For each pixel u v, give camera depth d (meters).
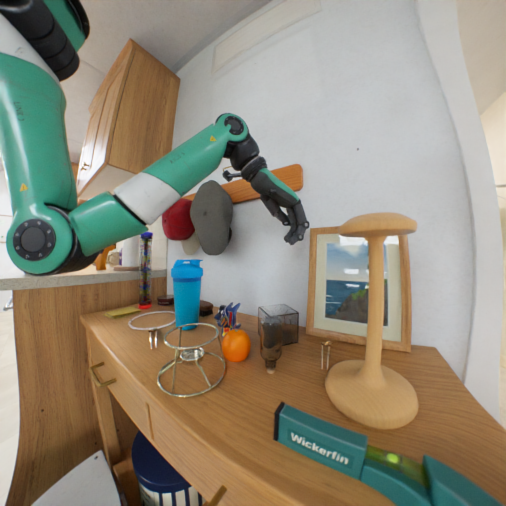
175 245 0.862
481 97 0.904
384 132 0.397
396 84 0.373
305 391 0.234
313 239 0.469
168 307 0.633
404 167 0.373
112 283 0.666
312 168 0.501
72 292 0.543
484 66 0.738
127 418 0.646
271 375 0.274
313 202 0.496
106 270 0.753
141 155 0.773
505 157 0.897
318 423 0.144
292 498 0.101
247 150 0.316
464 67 0.274
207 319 0.527
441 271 0.327
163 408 0.198
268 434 0.167
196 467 0.180
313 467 0.126
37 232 0.177
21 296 0.414
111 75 0.821
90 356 0.463
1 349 1.121
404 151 0.373
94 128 0.873
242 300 0.618
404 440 0.135
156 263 0.944
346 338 0.371
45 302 0.470
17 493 0.370
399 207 0.380
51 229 0.184
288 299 0.524
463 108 0.282
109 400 0.486
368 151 0.419
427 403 0.175
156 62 0.795
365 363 0.224
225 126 0.296
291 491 0.106
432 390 0.195
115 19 0.634
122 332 0.405
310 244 0.469
